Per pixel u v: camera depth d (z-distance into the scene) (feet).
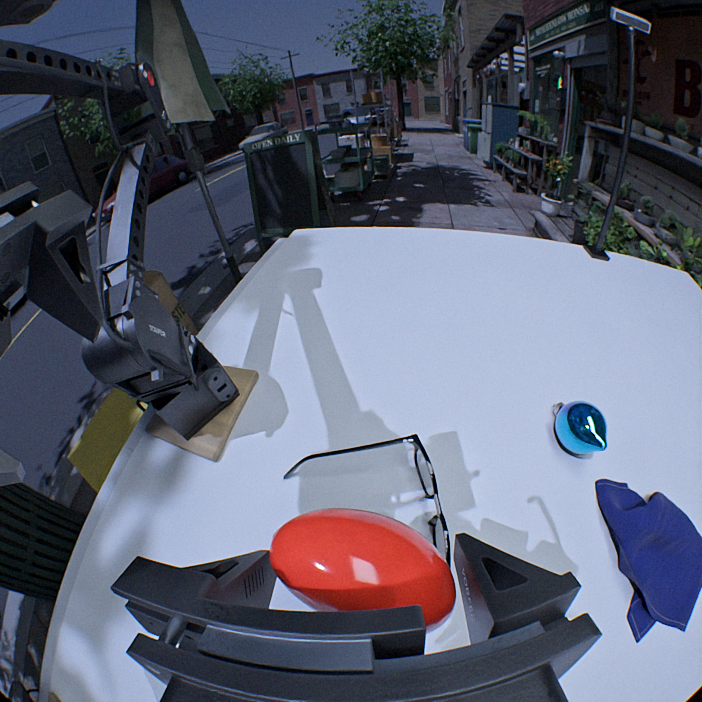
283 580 0.253
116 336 0.591
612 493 0.611
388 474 0.879
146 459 0.980
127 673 0.291
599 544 0.528
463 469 0.848
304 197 6.098
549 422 0.899
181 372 0.799
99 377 0.639
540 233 6.603
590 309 1.294
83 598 0.473
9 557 0.765
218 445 0.980
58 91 0.337
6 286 0.224
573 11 2.991
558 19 3.997
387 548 0.266
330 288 1.700
